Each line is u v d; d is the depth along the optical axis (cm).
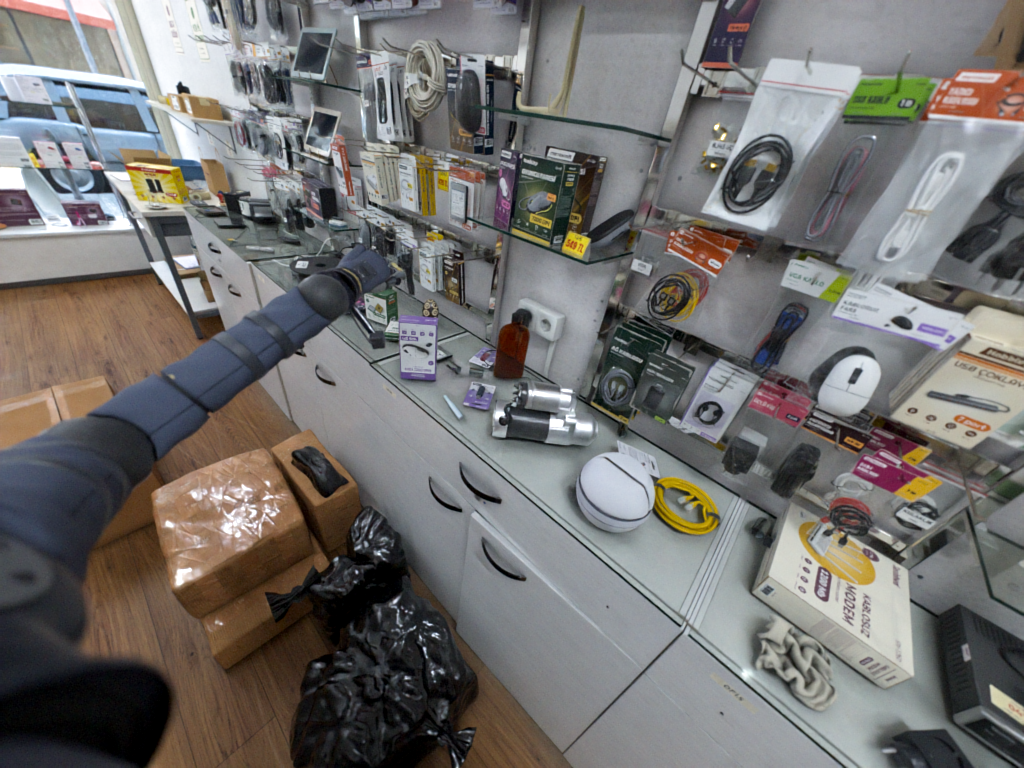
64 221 308.7
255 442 200.6
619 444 91.1
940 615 68.3
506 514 87.4
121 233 315.4
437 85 96.6
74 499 23.4
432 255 116.1
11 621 12.0
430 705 104.5
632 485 67.9
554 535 77.2
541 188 80.4
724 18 61.2
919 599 73.9
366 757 91.9
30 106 459.3
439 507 112.8
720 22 61.7
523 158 81.3
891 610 62.3
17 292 285.3
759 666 57.5
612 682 81.6
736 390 75.3
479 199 106.7
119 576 139.3
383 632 108.9
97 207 307.5
